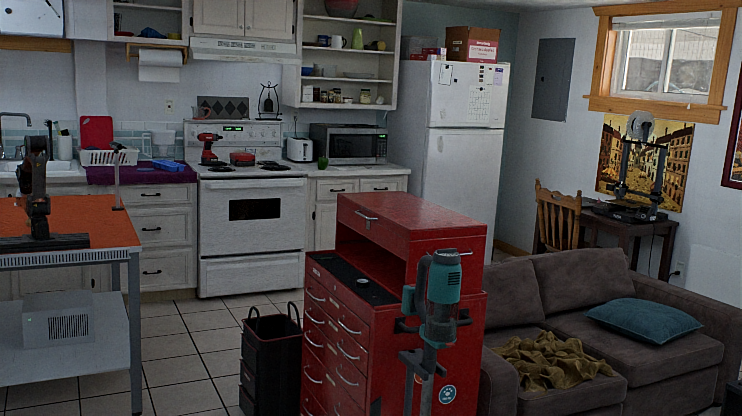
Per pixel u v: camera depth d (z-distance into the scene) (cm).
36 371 290.0
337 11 510.4
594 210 452.1
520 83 588.7
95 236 295.1
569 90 532.6
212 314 427.2
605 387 272.2
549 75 552.0
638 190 471.2
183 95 473.6
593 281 350.5
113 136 457.9
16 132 431.2
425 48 503.9
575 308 350.1
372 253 276.5
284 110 509.3
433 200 500.2
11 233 292.4
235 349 377.2
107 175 401.8
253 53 450.4
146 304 438.1
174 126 474.5
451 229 223.6
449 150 495.6
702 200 426.9
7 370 289.5
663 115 449.3
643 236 471.5
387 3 517.1
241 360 302.9
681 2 431.9
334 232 483.3
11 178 379.8
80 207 348.9
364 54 528.0
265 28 457.5
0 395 313.0
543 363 278.0
